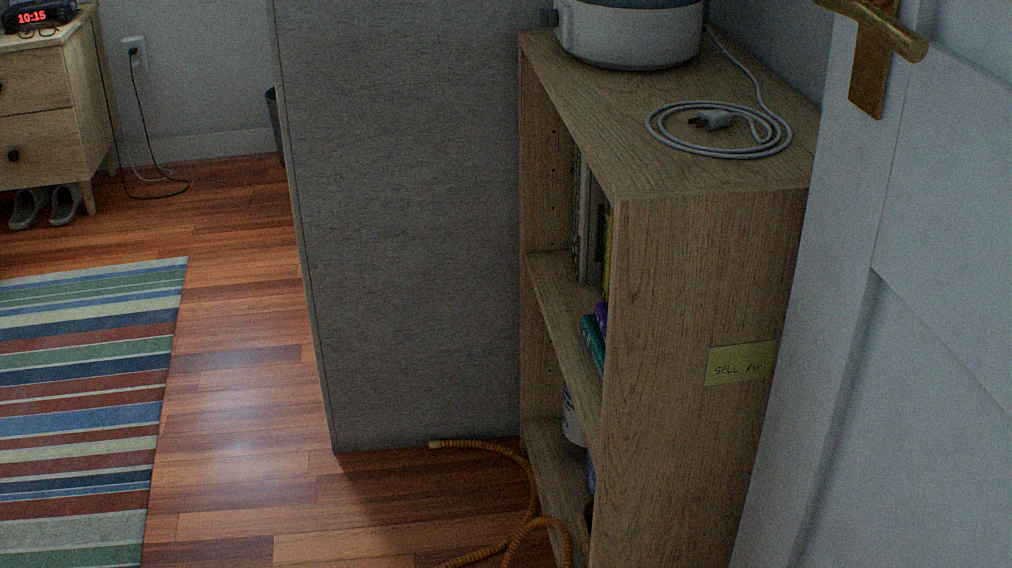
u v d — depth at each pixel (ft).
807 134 2.915
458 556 4.632
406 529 4.803
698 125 2.902
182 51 8.542
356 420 5.210
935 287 1.790
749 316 2.800
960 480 1.801
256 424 5.565
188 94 8.793
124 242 7.656
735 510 3.319
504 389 5.246
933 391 1.894
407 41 4.048
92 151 7.852
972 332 1.670
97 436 5.422
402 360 5.021
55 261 7.394
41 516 4.790
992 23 1.540
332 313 4.784
